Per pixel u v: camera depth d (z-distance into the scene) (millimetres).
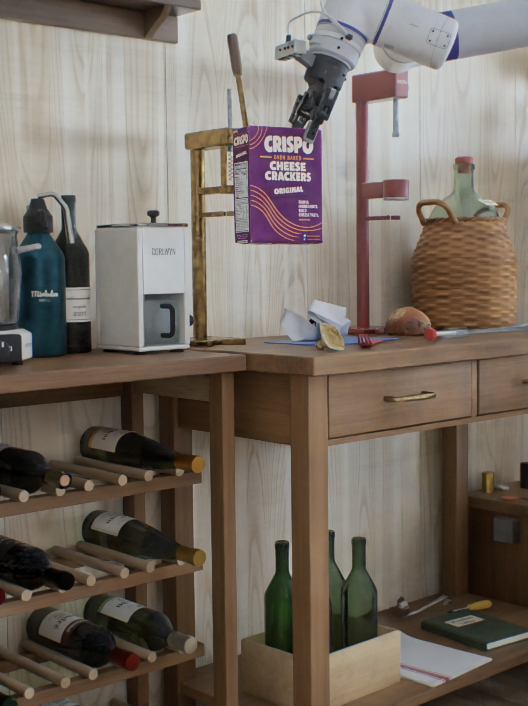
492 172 3194
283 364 2126
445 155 3057
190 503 2447
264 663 2344
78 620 2174
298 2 2681
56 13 2240
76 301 2210
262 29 2612
